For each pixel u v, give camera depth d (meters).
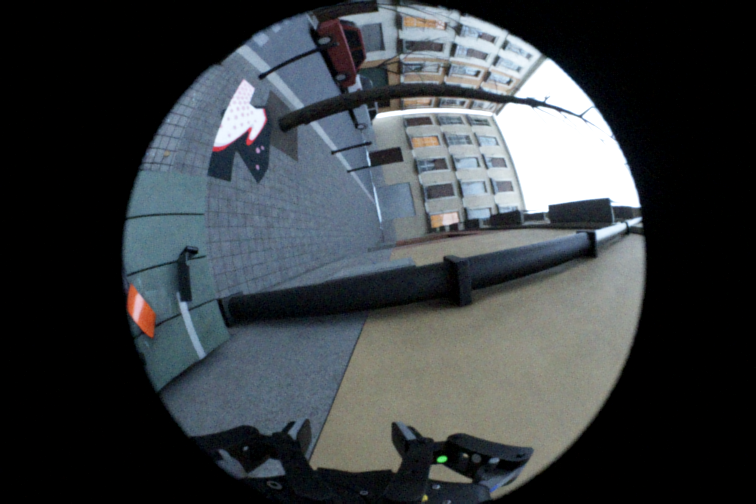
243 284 1.076
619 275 0.171
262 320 0.617
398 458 0.107
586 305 0.214
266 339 0.443
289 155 1.900
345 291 0.516
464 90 1.402
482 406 0.152
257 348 0.385
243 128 0.962
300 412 0.183
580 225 1.367
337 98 1.491
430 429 0.143
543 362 0.169
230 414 0.132
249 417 0.144
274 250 1.546
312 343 0.410
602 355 0.074
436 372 0.249
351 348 0.370
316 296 0.523
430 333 0.377
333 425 0.165
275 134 1.527
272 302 0.538
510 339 0.264
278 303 0.535
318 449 0.119
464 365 0.246
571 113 0.740
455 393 0.193
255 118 1.089
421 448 0.057
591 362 0.089
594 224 1.053
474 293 0.538
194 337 0.227
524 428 0.084
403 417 0.172
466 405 0.164
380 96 1.527
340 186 4.284
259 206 1.354
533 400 0.117
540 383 0.136
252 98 0.919
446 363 0.265
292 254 1.866
